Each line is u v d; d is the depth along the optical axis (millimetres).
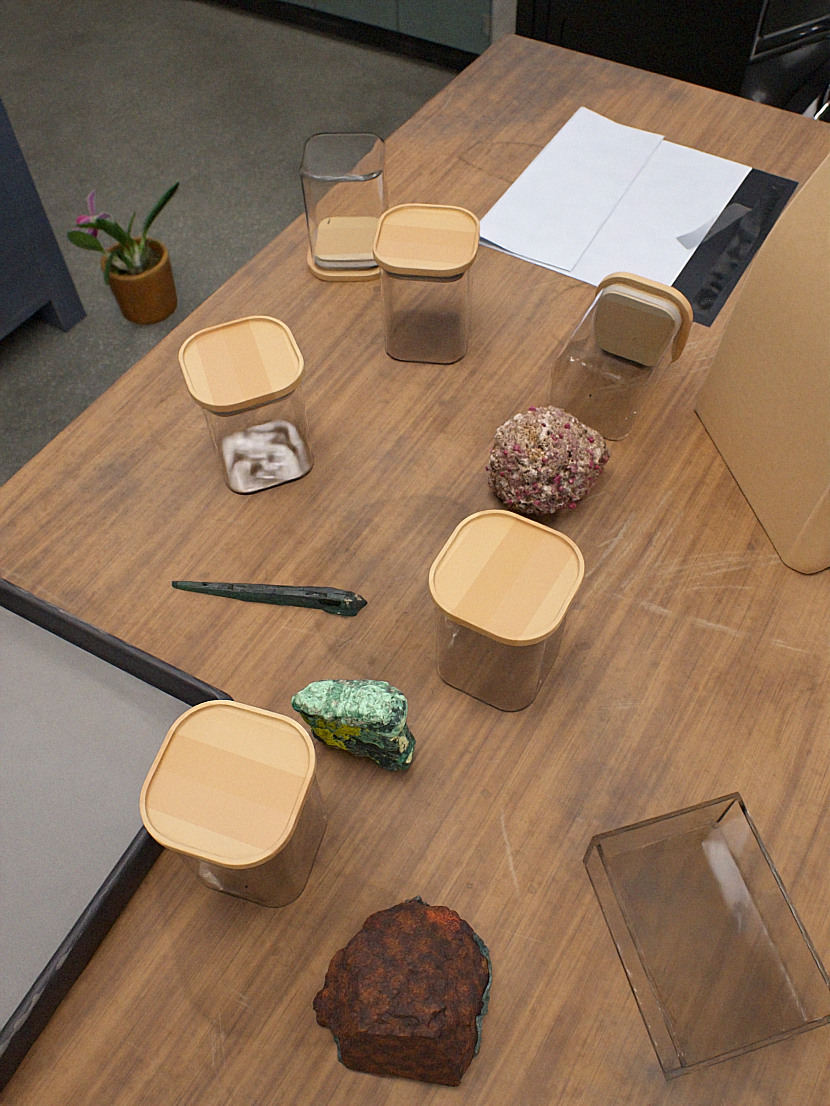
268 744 469
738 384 657
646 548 654
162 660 574
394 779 561
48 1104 463
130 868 502
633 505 676
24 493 696
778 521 639
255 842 441
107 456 716
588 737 573
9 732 575
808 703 582
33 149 2508
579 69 1035
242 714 479
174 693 586
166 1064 473
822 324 561
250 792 455
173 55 2787
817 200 561
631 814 545
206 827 445
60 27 2919
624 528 665
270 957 503
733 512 671
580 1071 467
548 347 774
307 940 508
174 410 742
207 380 621
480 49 2522
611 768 561
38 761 564
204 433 727
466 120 978
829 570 640
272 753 467
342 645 615
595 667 601
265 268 842
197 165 2438
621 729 576
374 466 703
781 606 624
